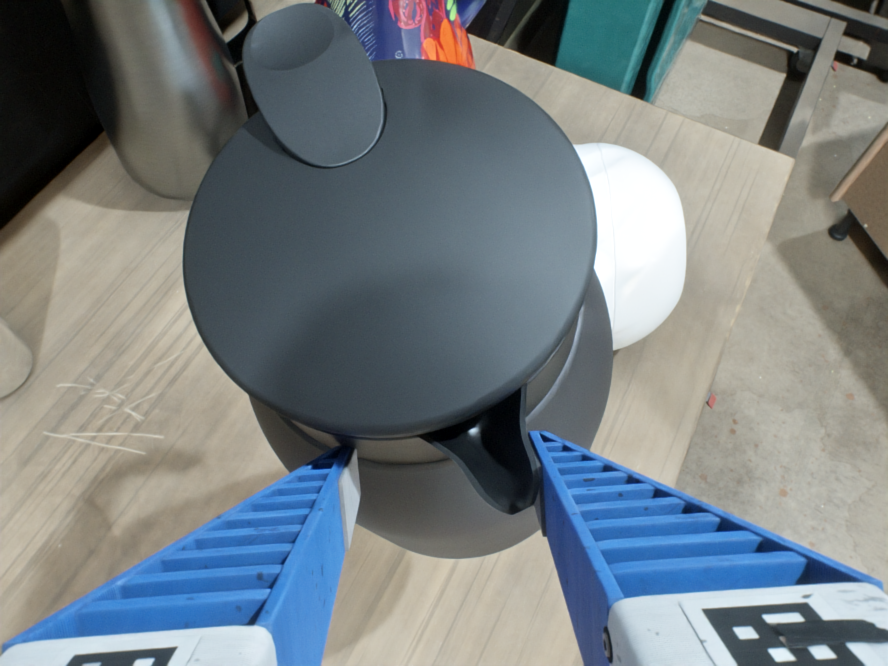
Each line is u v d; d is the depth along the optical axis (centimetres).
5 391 56.6
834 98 193.1
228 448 56.4
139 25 51.6
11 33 62.9
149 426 57.0
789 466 142.4
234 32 79.3
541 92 76.9
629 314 51.2
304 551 12.4
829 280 164.4
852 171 155.0
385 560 52.8
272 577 11.7
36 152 70.6
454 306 16.3
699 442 144.0
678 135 74.6
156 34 52.7
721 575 10.8
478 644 50.3
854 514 138.2
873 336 157.6
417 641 50.3
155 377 59.1
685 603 9.7
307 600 12.3
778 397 149.6
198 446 56.4
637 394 60.1
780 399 149.4
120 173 69.2
